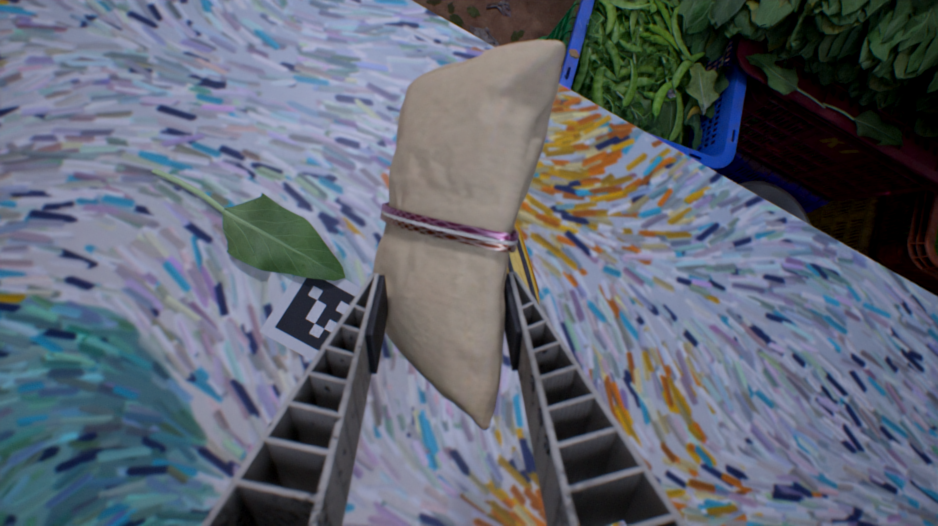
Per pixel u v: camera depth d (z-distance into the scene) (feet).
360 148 1.698
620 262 1.780
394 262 0.506
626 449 0.304
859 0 2.432
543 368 0.403
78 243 1.474
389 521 1.461
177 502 1.376
